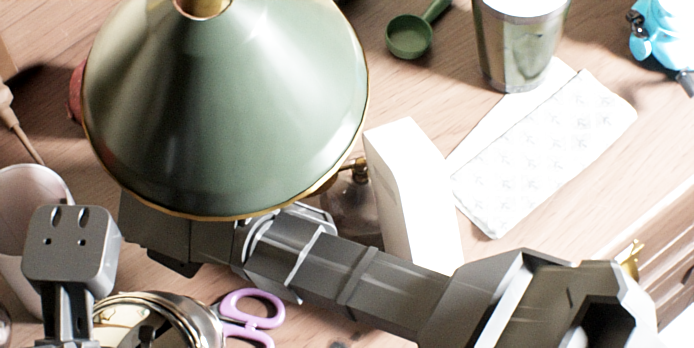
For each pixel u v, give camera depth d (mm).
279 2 754
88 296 732
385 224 1052
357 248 823
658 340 707
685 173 1122
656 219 1126
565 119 1145
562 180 1112
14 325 1087
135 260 1108
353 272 814
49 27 1154
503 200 1112
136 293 889
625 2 1197
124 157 783
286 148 771
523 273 777
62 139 1159
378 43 1188
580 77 1161
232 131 755
